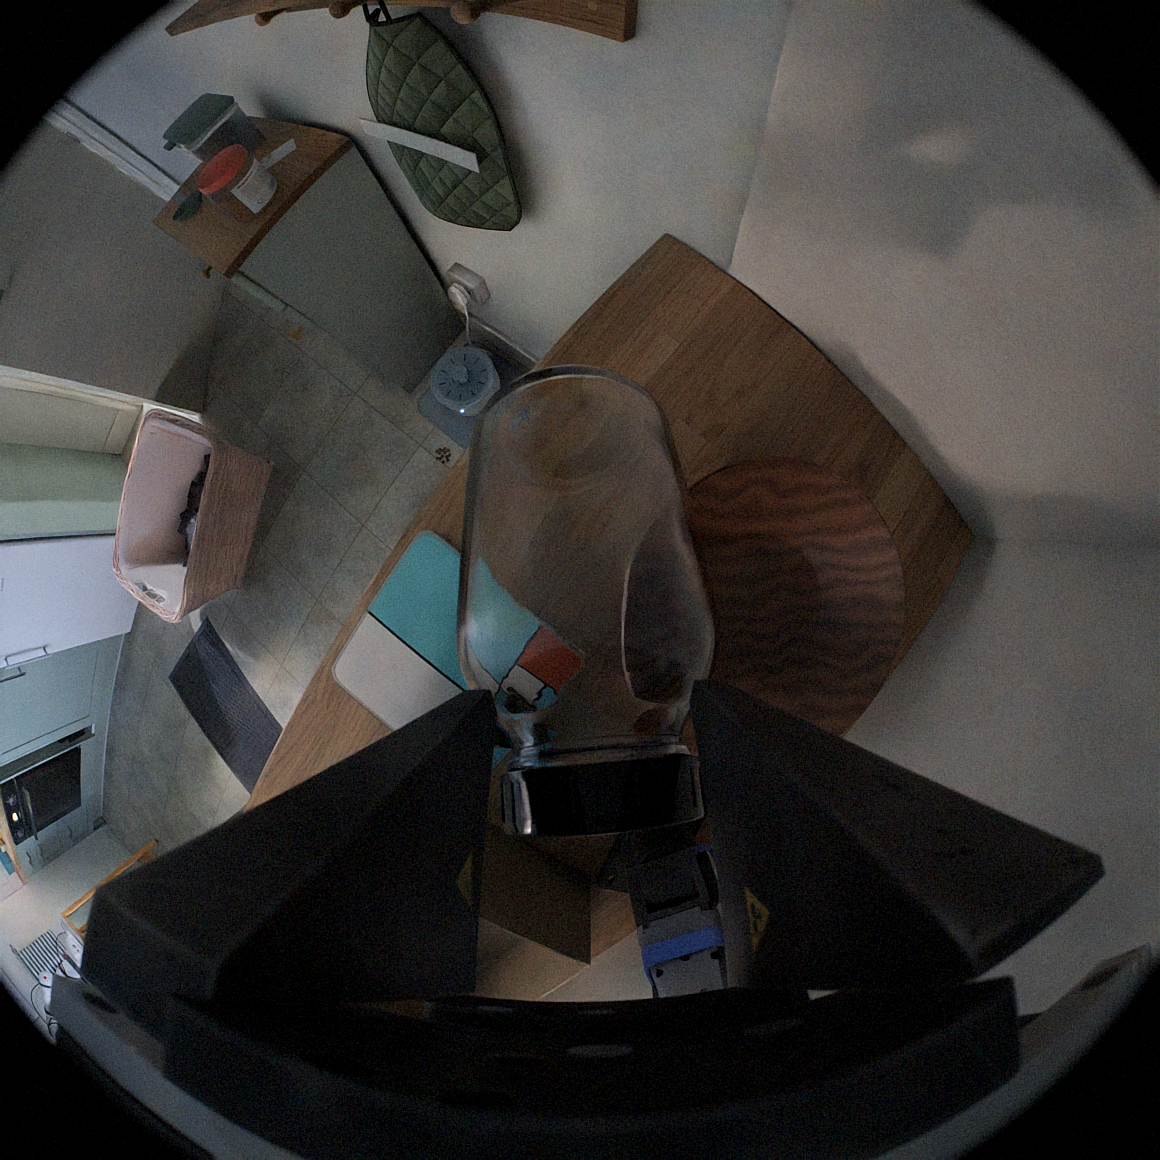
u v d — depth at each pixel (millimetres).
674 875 286
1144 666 121
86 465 1042
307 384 1261
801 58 105
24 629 698
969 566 370
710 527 349
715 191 267
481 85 228
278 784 423
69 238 406
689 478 381
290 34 174
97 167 352
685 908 257
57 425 863
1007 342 178
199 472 1221
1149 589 134
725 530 359
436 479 1286
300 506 1302
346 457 1284
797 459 308
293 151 402
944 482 368
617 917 430
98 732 1365
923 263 189
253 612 1342
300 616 1338
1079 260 83
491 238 603
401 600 394
